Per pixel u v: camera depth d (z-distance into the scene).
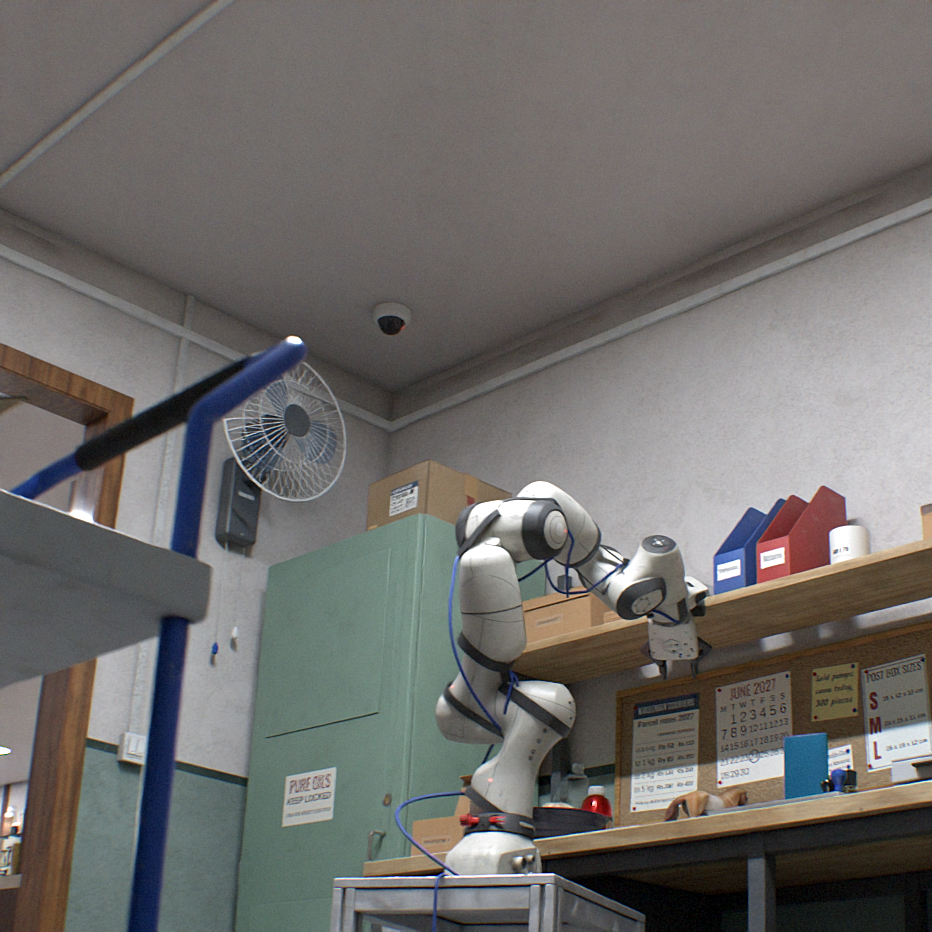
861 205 3.669
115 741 3.779
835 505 3.331
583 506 4.053
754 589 3.163
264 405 4.424
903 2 3.040
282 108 3.488
